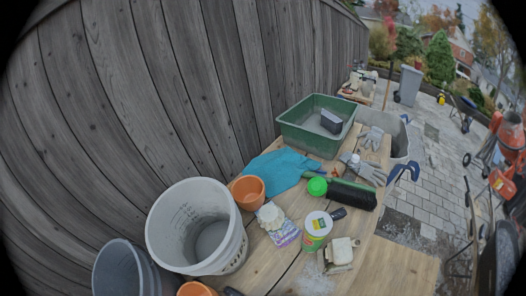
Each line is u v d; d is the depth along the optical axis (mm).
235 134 704
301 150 778
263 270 403
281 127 760
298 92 1016
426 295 434
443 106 2546
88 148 241
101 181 291
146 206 448
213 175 680
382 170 571
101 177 290
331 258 329
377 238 1001
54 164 146
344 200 505
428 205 1024
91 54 159
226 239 268
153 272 252
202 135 563
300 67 925
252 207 514
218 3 360
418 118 2185
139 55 274
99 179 285
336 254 303
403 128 1077
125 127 323
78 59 132
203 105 518
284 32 676
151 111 375
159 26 272
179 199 411
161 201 362
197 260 433
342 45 1495
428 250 722
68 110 160
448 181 1097
